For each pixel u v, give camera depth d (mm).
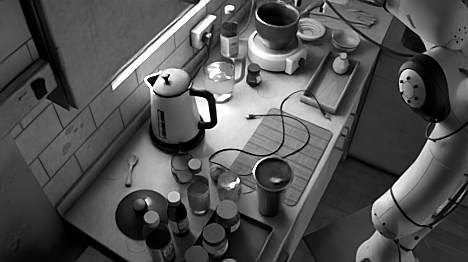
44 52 513
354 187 2225
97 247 1144
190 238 1110
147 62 1269
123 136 1283
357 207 2144
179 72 1211
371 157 2189
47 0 448
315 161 1284
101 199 1180
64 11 481
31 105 493
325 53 1628
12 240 969
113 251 1076
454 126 678
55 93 578
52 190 1066
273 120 1390
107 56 595
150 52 1272
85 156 1154
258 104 1439
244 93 1472
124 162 1269
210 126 1277
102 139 1203
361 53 1636
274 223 1146
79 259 1091
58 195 1097
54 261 1177
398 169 2143
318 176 1253
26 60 484
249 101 1448
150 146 1312
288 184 1023
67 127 1037
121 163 1266
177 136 1257
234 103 1440
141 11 626
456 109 670
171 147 1293
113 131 1241
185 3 733
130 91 1245
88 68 566
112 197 1186
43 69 490
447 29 644
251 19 1765
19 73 481
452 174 726
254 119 1394
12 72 469
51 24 470
